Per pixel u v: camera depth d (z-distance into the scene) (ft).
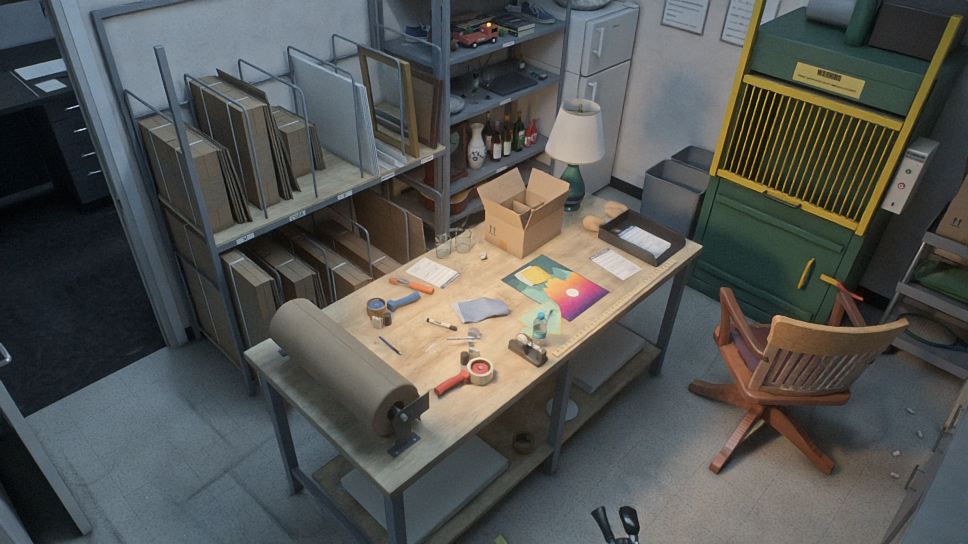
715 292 14.089
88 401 11.520
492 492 9.463
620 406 11.756
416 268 9.930
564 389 9.282
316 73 11.066
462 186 14.131
